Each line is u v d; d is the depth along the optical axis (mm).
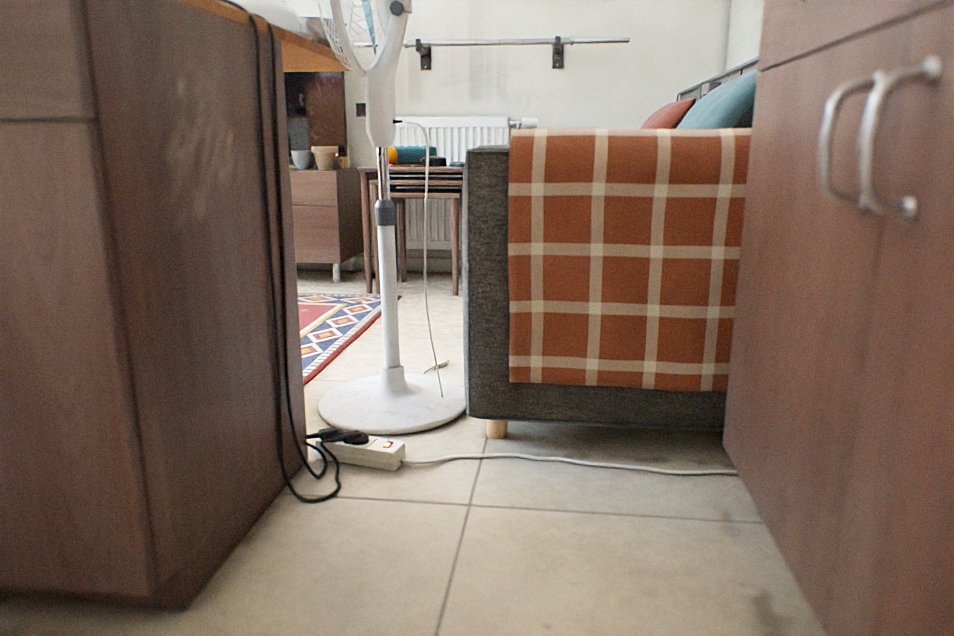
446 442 1436
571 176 1235
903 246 581
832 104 641
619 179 1227
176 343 874
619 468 1319
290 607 923
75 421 787
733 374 1123
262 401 1136
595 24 3020
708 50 2991
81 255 736
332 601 935
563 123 3136
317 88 3046
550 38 2921
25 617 903
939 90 532
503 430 1451
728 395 1152
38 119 713
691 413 1331
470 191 1286
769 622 893
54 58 687
